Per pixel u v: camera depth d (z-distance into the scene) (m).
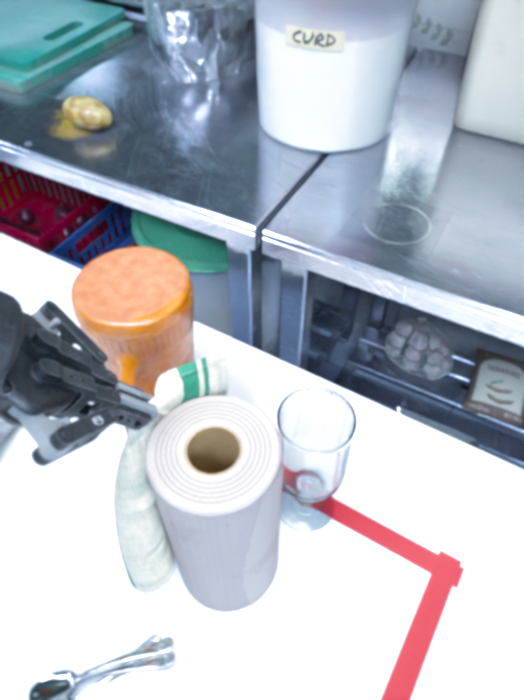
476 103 0.847
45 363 0.335
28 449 0.681
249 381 0.749
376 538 0.609
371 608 0.562
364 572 0.585
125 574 0.584
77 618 0.556
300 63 0.752
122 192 0.806
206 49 0.958
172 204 0.771
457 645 0.540
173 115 0.921
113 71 1.030
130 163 0.826
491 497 0.640
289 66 0.764
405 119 0.913
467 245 0.702
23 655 0.534
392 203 0.761
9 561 0.593
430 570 0.586
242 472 0.401
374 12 0.790
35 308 0.839
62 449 0.320
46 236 1.569
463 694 0.514
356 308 1.651
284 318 0.853
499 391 1.403
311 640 0.543
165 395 0.421
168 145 0.859
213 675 0.523
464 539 0.608
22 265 0.903
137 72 1.028
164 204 0.780
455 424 1.388
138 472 0.440
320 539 0.608
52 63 1.006
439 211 0.749
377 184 0.790
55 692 0.507
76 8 1.144
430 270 0.671
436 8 1.064
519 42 0.764
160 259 0.608
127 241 1.838
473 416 1.571
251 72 1.028
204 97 0.963
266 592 0.572
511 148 0.854
